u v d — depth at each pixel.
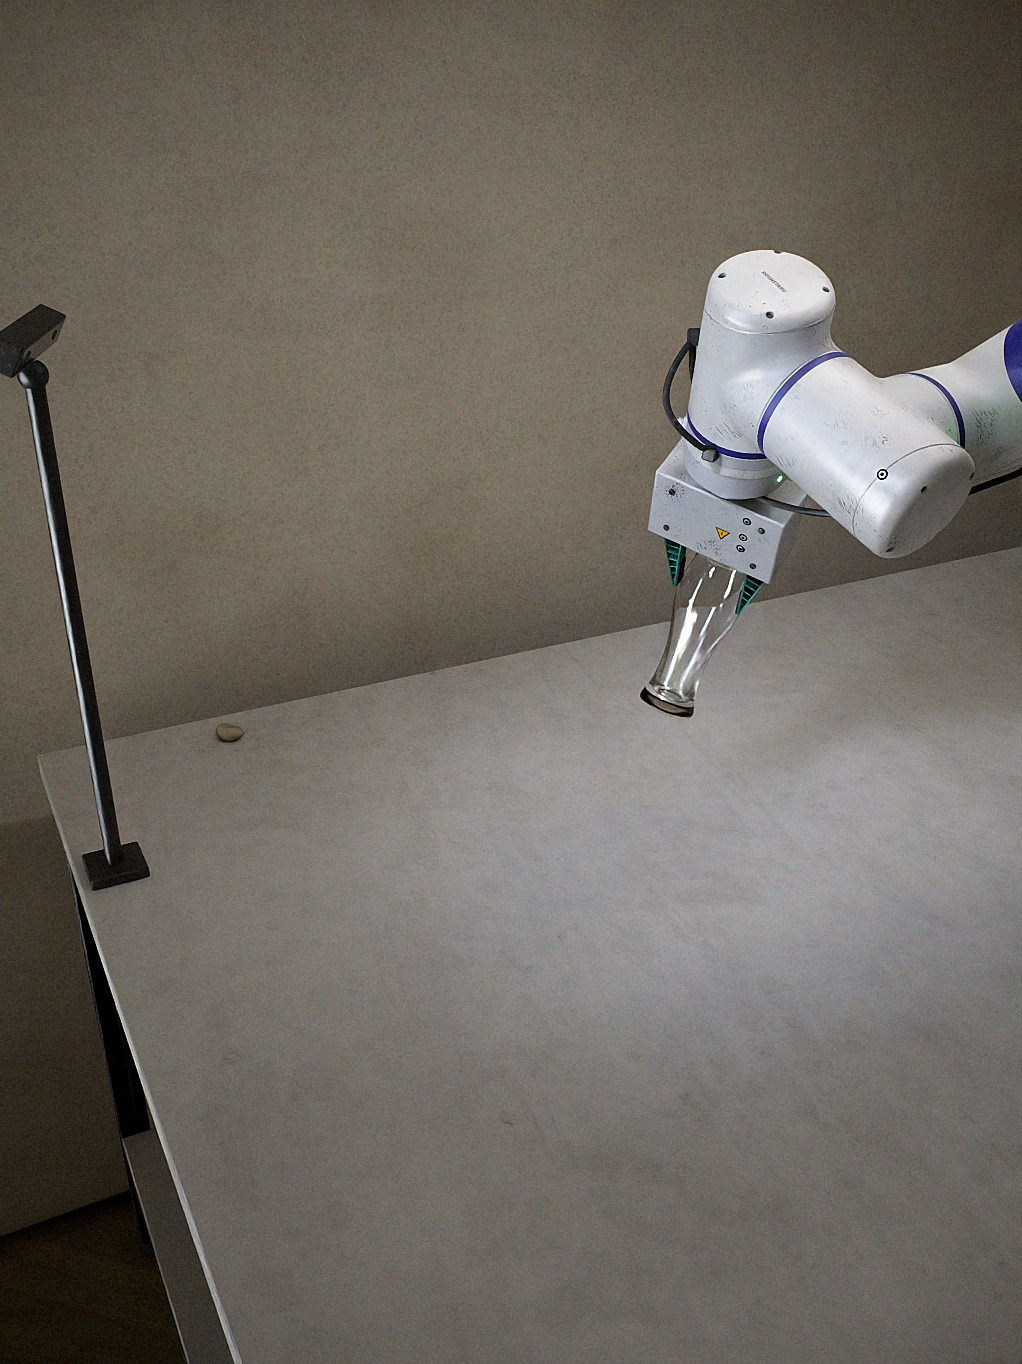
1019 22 2.022
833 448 0.966
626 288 1.868
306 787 1.531
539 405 1.872
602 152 1.773
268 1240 0.931
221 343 1.626
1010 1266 0.896
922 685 1.752
